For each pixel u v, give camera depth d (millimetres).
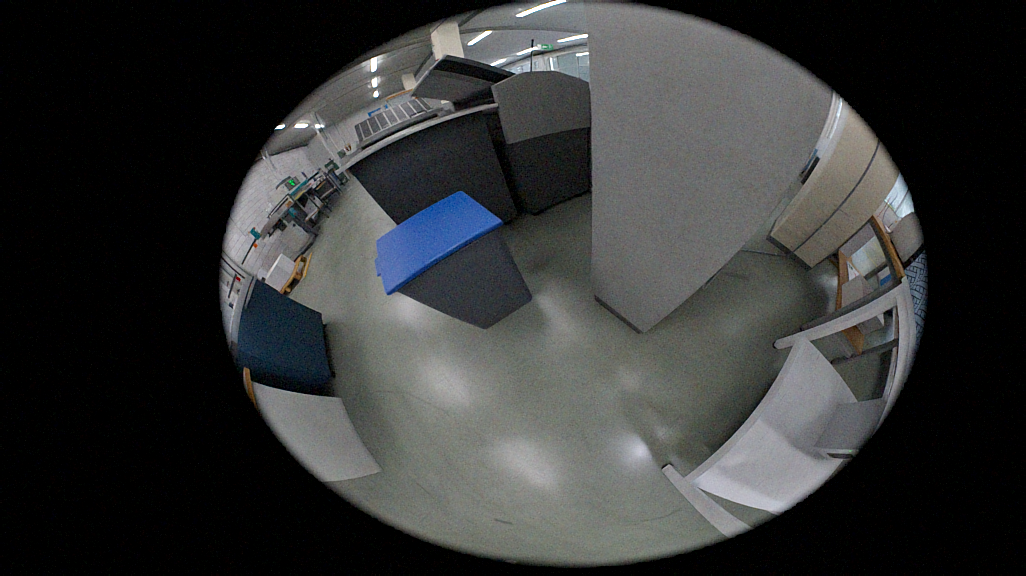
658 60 90
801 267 994
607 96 183
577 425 653
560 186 1193
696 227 283
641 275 511
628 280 581
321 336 765
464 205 535
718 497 304
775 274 977
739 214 208
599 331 879
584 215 1296
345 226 1706
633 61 106
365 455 390
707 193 224
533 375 783
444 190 791
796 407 382
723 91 90
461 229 471
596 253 606
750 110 91
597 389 739
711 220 252
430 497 334
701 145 172
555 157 976
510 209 1163
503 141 797
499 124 1050
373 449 463
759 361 715
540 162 952
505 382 766
